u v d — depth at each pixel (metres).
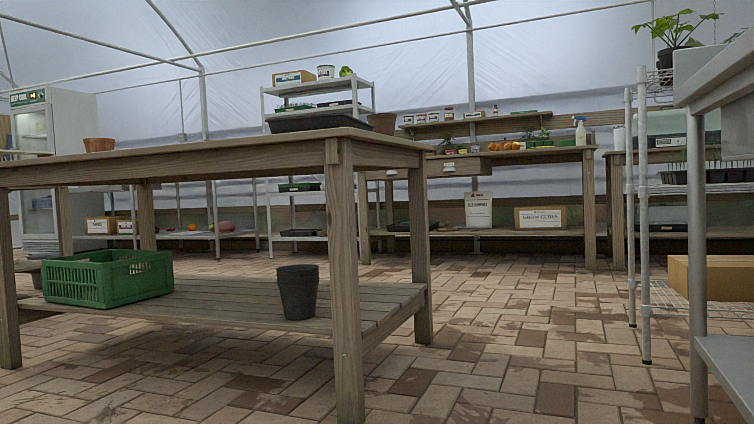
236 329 2.288
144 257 1.849
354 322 1.285
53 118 5.467
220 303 1.744
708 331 1.947
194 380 1.687
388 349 1.911
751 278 1.608
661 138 3.130
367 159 1.434
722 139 1.037
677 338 1.881
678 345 1.806
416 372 1.670
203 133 5.441
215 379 1.690
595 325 2.093
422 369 1.699
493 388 1.509
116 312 1.698
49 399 1.584
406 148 1.775
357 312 1.303
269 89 4.492
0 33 5.251
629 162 2.003
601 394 1.436
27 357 2.033
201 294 1.914
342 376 1.307
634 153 3.165
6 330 1.869
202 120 5.435
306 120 1.350
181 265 4.431
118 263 1.756
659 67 1.844
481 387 1.520
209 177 2.333
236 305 1.701
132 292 1.806
